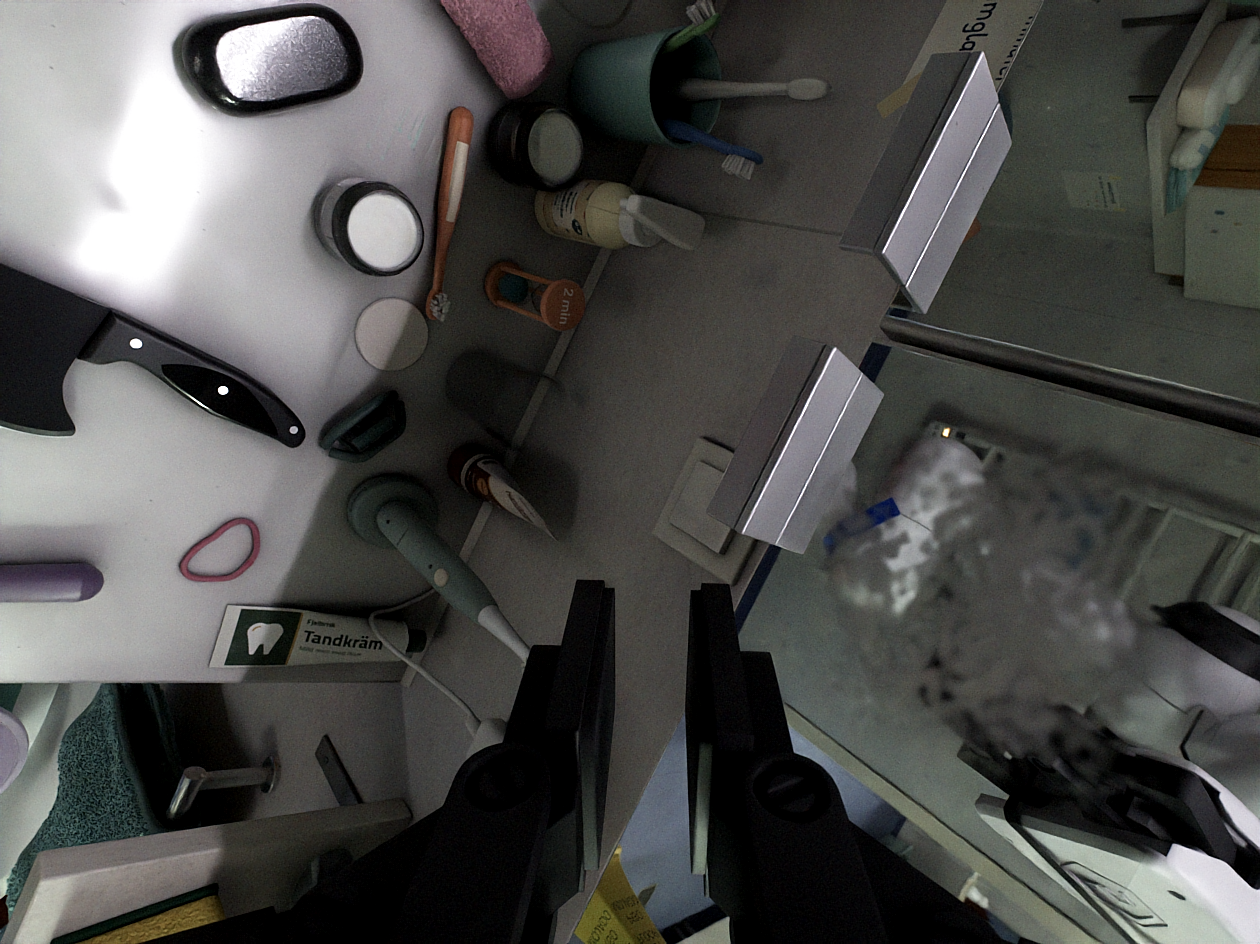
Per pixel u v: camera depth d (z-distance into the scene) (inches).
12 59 12.92
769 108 20.72
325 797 27.19
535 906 3.34
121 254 15.10
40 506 15.87
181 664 19.51
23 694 44.60
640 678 18.66
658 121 19.18
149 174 14.90
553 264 22.73
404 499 21.42
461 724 22.97
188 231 15.75
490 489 21.02
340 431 19.09
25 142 13.45
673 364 20.71
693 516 18.23
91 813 30.99
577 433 22.76
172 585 18.51
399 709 25.43
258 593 20.24
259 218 16.59
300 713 30.07
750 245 19.88
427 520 22.31
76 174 14.12
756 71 21.46
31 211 13.88
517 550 23.29
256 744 32.00
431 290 19.80
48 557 16.36
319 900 2.86
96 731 34.41
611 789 18.39
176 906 18.14
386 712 25.92
